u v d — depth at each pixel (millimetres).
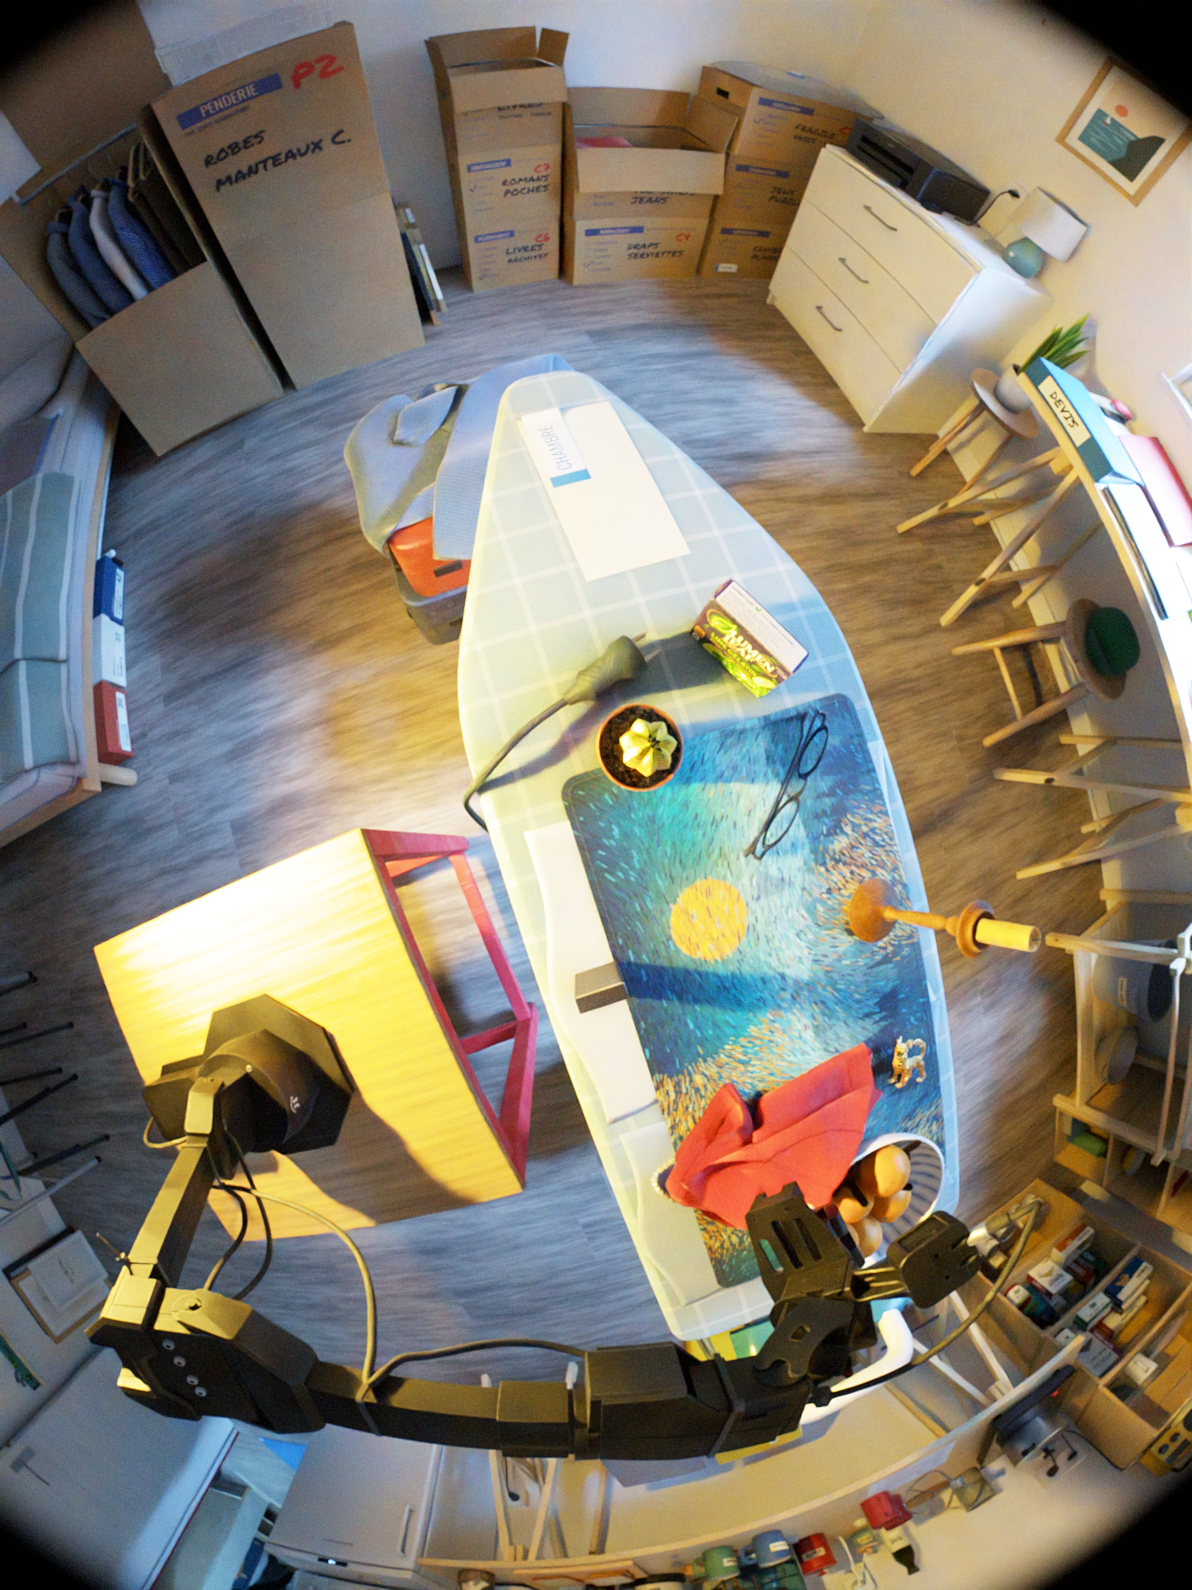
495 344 1409
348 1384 137
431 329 1415
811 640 441
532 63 576
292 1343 147
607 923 413
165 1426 676
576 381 463
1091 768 1287
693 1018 408
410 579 977
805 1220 241
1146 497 631
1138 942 992
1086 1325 498
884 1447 606
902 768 1306
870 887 415
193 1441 712
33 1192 1007
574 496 447
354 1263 1133
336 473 1347
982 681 1342
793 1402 127
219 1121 362
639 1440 121
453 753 1278
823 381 1436
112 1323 104
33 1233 888
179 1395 106
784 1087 394
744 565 446
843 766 430
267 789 1258
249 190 589
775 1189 346
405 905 1243
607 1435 122
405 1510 490
